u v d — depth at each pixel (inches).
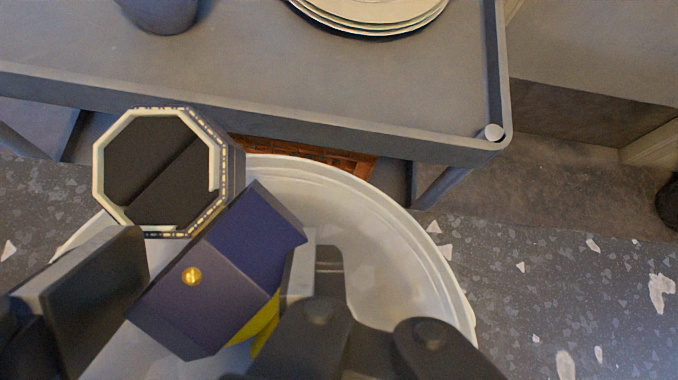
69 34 16.13
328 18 17.16
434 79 18.26
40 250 13.11
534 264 15.73
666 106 50.84
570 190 57.95
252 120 15.45
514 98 52.25
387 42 18.63
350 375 2.32
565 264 15.94
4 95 15.44
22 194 13.66
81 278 3.09
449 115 17.65
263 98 16.47
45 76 14.04
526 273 15.54
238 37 17.39
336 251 3.89
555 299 15.33
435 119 17.45
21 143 21.60
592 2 37.42
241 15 17.86
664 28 39.45
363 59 18.04
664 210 57.66
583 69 45.99
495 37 18.43
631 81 47.13
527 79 48.54
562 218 56.00
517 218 54.87
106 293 3.45
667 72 45.16
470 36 19.61
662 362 15.08
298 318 2.50
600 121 55.30
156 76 16.06
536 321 14.89
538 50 43.85
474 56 19.17
